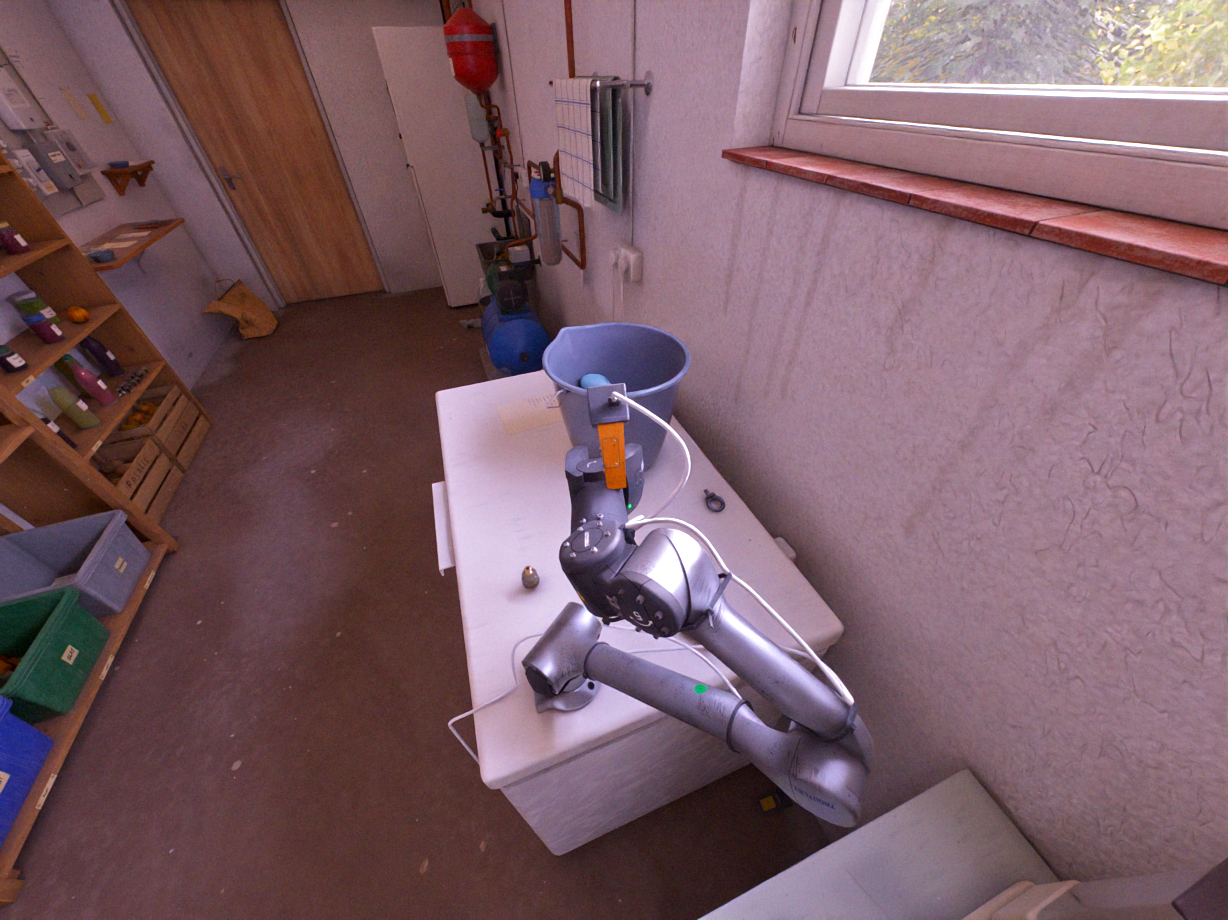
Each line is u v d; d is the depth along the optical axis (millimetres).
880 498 731
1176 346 384
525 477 1035
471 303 3906
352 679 1528
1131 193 443
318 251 3909
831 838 1165
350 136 3435
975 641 633
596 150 1177
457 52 2393
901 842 622
